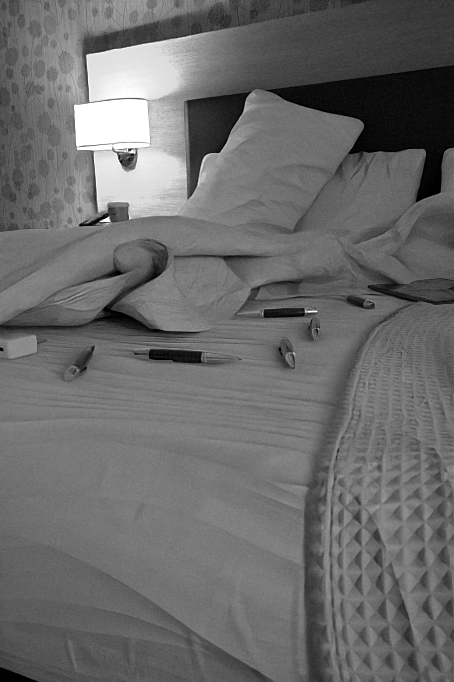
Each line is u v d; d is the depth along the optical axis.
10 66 3.185
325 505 0.373
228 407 0.535
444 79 2.118
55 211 3.242
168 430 0.471
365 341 0.744
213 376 0.636
